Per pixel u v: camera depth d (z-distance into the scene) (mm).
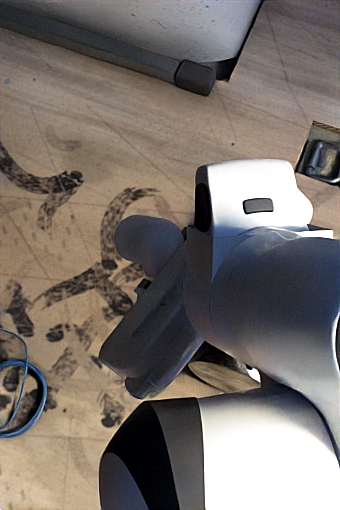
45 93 1044
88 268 946
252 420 398
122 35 1052
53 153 1008
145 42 1051
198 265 480
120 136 1016
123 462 385
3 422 877
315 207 971
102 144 1012
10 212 977
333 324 353
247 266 441
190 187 985
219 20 1014
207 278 467
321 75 1045
